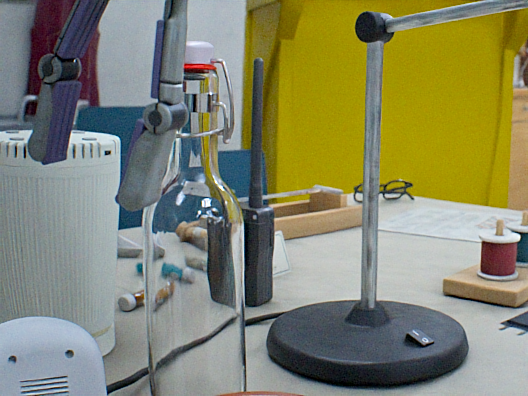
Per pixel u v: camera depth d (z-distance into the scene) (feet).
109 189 1.799
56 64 0.919
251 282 2.353
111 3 9.093
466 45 7.656
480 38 7.710
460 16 1.836
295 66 7.033
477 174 7.760
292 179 6.994
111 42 9.121
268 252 2.400
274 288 2.581
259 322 2.203
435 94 7.555
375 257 2.016
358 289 2.627
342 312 2.099
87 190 1.721
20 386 0.937
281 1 6.537
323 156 7.164
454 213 4.151
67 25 0.916
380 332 1.940
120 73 9.256
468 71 7.675
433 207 4.364
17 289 1.652
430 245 3.374
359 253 3.174
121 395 1.573
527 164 15.529
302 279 2.721
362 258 2.018
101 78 9.012
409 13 7.421
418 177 7.524
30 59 8.058
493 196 7.762
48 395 0.967
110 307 1.837
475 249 3.315
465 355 1.942
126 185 0.902
